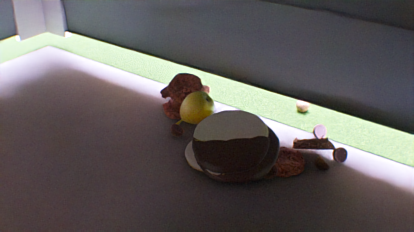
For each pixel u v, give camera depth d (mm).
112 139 911
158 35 1087
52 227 692
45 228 690
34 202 744
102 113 1004
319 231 676
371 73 798
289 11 845
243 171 764
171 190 770
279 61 908
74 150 879
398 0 722
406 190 751
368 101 825
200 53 1030
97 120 978
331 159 836
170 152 868
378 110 820
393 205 719
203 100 892
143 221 704
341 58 822
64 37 1313
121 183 788
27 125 965
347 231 673
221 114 836
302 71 886
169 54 1093
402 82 768
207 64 1031
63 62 1261
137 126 953
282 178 791
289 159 815
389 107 804
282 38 881
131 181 792
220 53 994
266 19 884
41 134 932
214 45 994
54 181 794
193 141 808
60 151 876
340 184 772
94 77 1169
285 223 694
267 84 952
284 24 864
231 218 707
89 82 1144
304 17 832
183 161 842
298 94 915
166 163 837
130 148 882
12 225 695
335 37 811
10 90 1116
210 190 768
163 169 822
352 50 801
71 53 1318
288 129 931
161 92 1019
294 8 836
